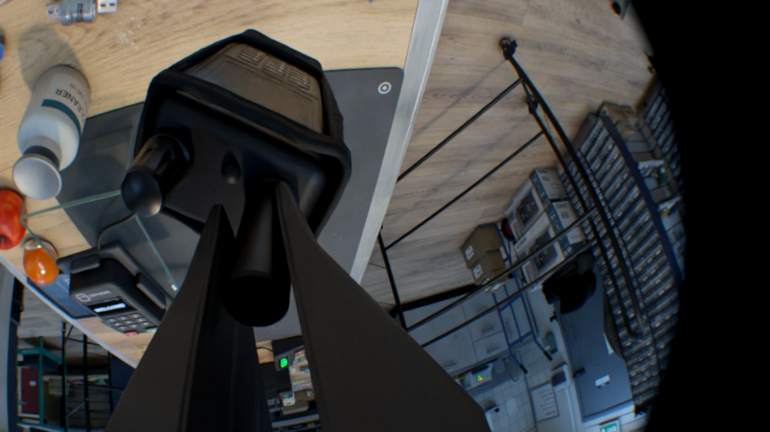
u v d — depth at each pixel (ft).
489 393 12.505
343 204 1.774
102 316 1.299
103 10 0.728
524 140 6.222
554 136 6.258
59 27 0.753
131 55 0.922
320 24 0.990
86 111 0.939
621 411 6.644
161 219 1.576
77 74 0.882
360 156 1.510
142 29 0.866
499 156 6.532
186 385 0.186
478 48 4.300
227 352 0.252
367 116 1.328
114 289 1.141
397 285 11.050
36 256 1.417
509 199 8.120
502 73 4.719
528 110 5.128
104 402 12.096
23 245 1.477
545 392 11.146
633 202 4.483
